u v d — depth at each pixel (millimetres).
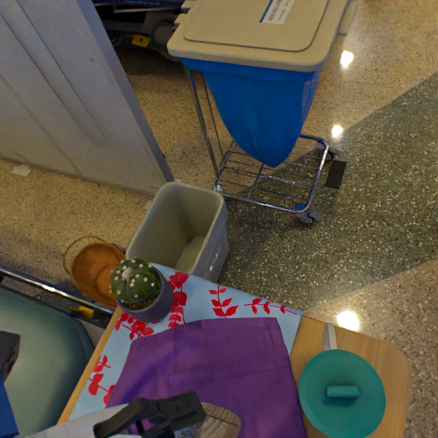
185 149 2050
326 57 946
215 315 669
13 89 1514
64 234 1888
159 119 2201
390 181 1749
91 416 336
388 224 1642
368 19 2363
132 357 632
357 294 1510
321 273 1578
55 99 1466
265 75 1043
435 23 2248
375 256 1578
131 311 619
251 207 1796
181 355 637
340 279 1552
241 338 642
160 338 655
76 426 326
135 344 657
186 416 377
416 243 1579
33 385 871
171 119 2185
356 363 443
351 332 624
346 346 614
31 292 1749
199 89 2279
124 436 330
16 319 963
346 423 414
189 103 2230
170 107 2238
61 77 1326
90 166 1889
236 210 1801
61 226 1916
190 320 674
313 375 444
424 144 1824
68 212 1955
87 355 935
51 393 856
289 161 1899
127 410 331
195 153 2024
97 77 1251
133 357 631
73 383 877
